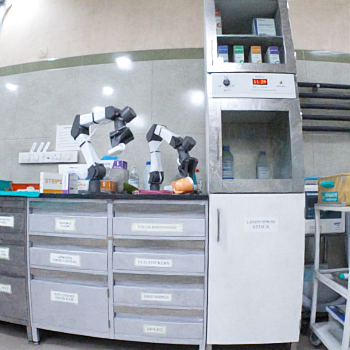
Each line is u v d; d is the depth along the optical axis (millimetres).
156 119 2196
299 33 2149
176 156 2157
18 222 1444
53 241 1415
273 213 1320
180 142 1650
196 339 1305
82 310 1371
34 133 2292
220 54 1517
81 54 2318
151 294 1345
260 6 1542
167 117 2189
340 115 2058
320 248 1994
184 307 1325
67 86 2298
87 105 2263
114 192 1731
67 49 2337
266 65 1382
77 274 1389
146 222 1377
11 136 2315
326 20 2135
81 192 1409
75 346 1424
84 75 2290
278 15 1540
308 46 2133
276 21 1597
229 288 1311
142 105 2217
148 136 1875
